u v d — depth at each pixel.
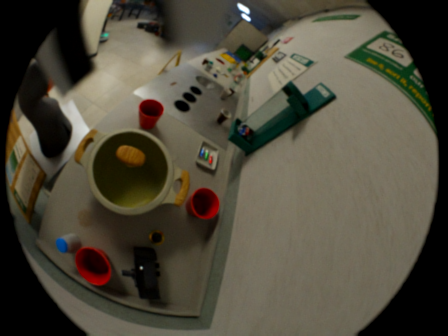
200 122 0.723
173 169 0.385
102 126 0.382
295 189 0.296
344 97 0.249
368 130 0.167
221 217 0.486
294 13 1.197
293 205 0.278
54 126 0.214
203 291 0.309
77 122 0.389
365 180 0.150
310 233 0.207
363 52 0.161
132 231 0.331
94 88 1.130
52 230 0.126
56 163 0.269
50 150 0.231
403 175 0.070
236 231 0.389
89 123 1.014
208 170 0.621
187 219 0.465
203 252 0.428
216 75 1.093
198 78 0.973
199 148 0.621
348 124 0.223
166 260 0.350
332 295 0.088
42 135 0.161
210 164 0.634
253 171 0.483
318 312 0.080
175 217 0.442
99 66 1.235
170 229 0.411
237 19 6.130
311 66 0.446
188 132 0.643
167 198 0.337
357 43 0.181
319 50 0.425
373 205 0.118
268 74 0.903
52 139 0.224
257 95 0.857
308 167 0.292
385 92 0.114
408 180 0.056
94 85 1.135
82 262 0.144
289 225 0.259
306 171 0.292
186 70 0.885
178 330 0.144
